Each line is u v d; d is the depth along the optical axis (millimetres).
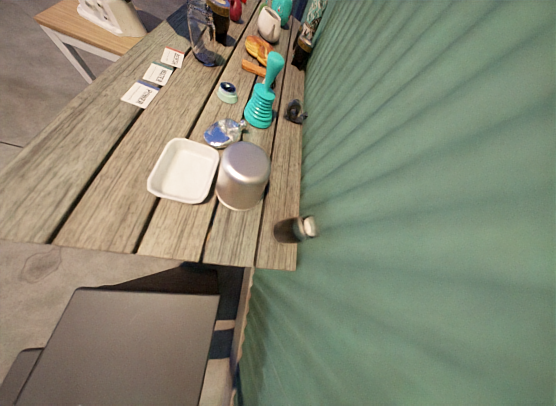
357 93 290
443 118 141
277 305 405
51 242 193
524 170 94
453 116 134
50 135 219
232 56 478
